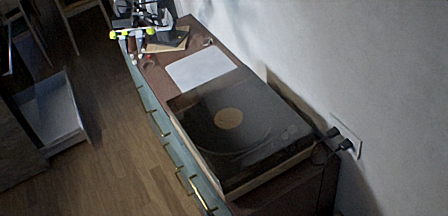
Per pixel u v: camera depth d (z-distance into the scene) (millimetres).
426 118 768
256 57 1480
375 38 810
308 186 1207
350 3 831
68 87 2726
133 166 2335
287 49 1218
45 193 2258
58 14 4066
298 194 1204
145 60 1745
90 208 2143
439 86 693
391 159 957
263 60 1432
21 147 2172
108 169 2342
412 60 733
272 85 1464
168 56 1741
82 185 2273
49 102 2843
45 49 3539
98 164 2381
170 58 1728
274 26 1225
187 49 1760
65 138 2409
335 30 935
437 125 744
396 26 732
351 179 1215
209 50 1724
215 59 1670
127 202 2147
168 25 1756
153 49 1780
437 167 796
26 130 2148
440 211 844
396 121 872
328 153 1231
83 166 2384
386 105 882
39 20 3782
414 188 912
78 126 2596
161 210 2084
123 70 3069
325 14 941
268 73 1446
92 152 2463
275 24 1212
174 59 1718
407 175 919
